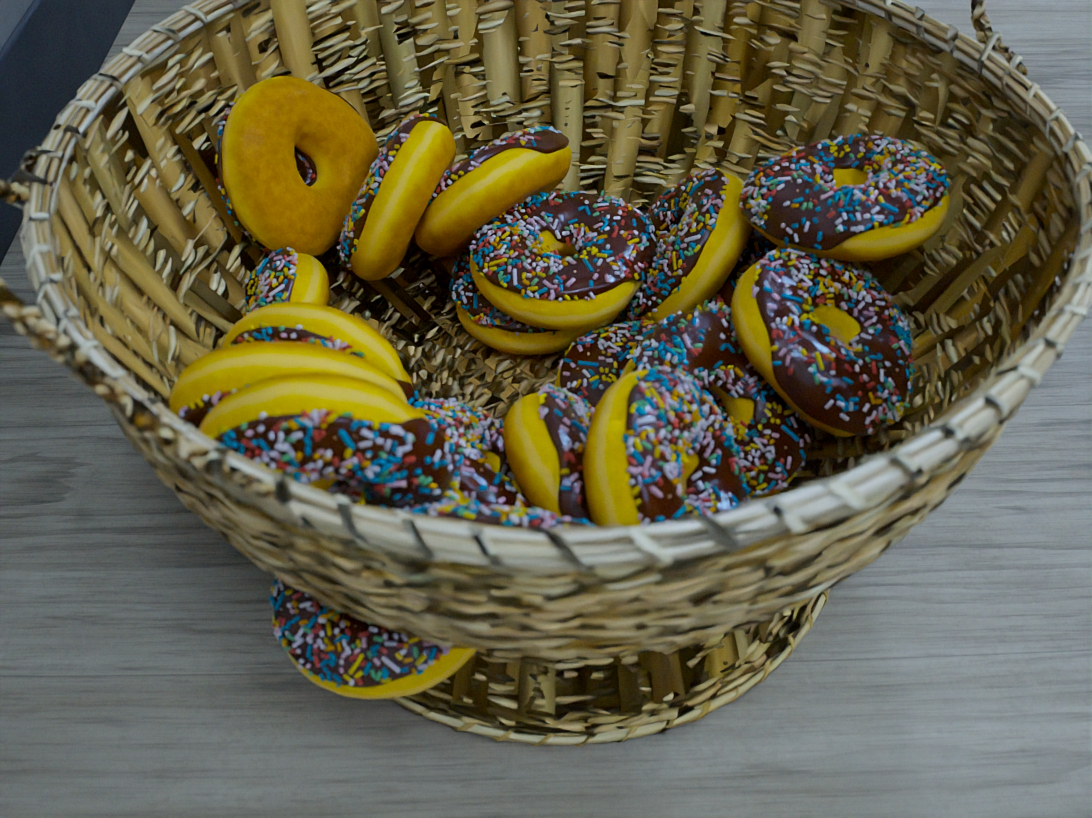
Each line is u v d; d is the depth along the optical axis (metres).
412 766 0.461
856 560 0.336
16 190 0.382
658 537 0.280
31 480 0.569
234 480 0.295
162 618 0.512
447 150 0.507
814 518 0.290
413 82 0.572
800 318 0.437
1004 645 0.500
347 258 0.517
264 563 0.357
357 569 0.311
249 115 0.491
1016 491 0.563
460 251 0.553
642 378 0.387
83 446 0.586
